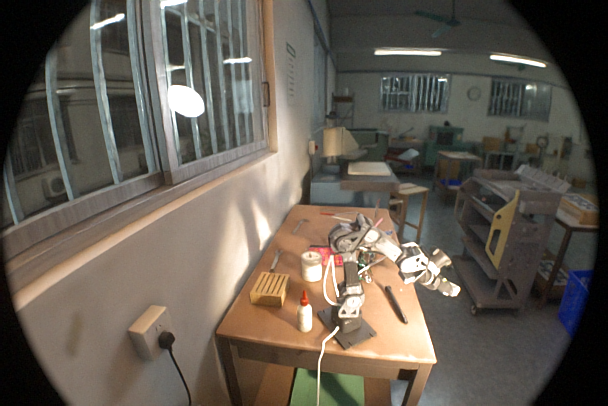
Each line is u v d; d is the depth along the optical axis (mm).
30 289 328
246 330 853
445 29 3187
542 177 1728
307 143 2607
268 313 927
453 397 1325
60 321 355
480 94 5965
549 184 1632
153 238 575
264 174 1330
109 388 442
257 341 818
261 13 1267
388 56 6118
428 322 1890
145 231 549
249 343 837
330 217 1764
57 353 341
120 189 578
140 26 574
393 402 1338
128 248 503
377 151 3596
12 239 340
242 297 1011
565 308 1681
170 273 640
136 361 521
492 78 5878
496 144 5903
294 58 1837
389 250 723
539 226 1574
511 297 1897
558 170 5637
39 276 362
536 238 1574
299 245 1400
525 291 1756
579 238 2975
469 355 1581
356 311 800
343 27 4324
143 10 557
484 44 3962
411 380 798
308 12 2285
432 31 4072
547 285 1812
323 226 1627
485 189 5147
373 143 3567
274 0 1296
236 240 1031
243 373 1064
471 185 2171
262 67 1370
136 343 509
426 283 779
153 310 555
